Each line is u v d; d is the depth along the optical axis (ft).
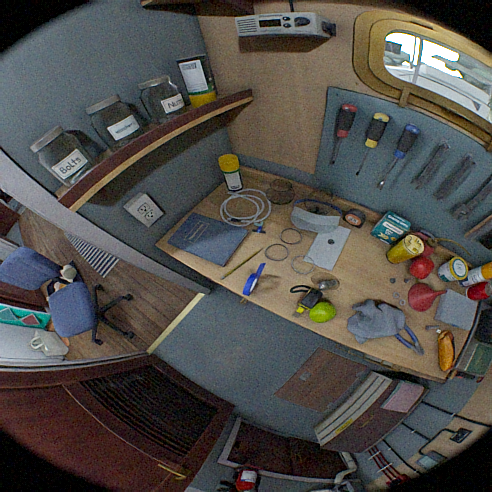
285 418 2.867
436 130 0.766
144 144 0.989
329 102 1.089
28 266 2.501
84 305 3.265
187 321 4.419
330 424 2.484
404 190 1.444
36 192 0.819
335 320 1.627
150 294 4.849
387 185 1.527
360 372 3.288
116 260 5.468
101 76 0.624
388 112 0.896
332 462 1.168
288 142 1.781
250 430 2.546
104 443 0.588
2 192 9.541
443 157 0.907
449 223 1.345
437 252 1.735
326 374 3.416
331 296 1.748
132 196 1.613
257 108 1.518
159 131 1.003
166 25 0.469
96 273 5.328
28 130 0.532
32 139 0.599
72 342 4.159
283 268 1.945
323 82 0.956
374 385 2.638
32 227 7.171
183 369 3.782
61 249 6.036
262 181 2.562
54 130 0.554
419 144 0.968
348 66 0.714
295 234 2.118
